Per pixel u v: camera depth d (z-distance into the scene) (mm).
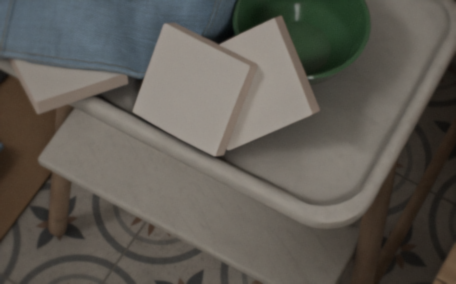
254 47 804
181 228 1256
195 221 1260
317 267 1235
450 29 879
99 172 1288
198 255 1606
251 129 814
